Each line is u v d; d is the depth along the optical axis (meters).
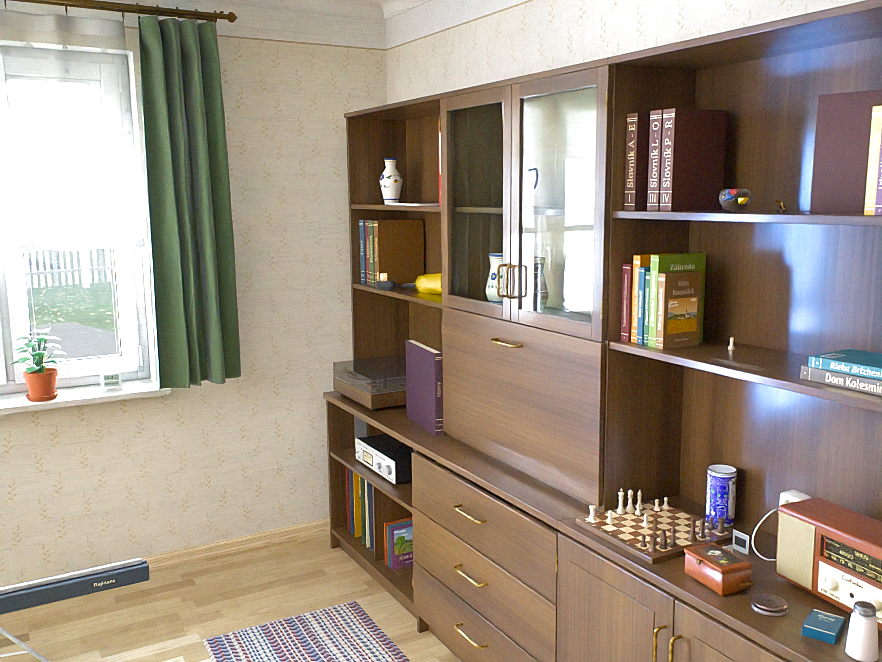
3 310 3.532
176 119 3.447
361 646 3.180
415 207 3.305
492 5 3.249
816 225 2.092
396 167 3.938
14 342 3.549
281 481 4.111
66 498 3.641
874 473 2.018
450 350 3.110
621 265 2.349
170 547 3.890
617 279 2.349
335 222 4.061
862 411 2.030
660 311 2.236
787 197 2.157
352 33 3.973
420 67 3.785
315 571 3.814
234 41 3.717
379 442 3.746
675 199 2.177
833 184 1.886
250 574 3.793
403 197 3.977
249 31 3.742
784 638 1.769
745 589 1.964
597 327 2.366
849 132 1.849
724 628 1.866
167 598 3.583
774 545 2.223
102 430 3.673
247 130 3.796
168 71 3.449
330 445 3.971
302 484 4.167
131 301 3.750
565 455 2.550
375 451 3.632
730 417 2.383
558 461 2.584
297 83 3.878
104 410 3.665
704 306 2.429
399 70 3.963
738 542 2.187
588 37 2.782
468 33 3.414
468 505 2.811
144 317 3.807
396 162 3.789
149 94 3.435
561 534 2.367
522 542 2.543
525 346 2.682
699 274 2.268
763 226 2.228
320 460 4.196
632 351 2.285
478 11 3.337
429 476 3.041
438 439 3.178
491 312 2.843
